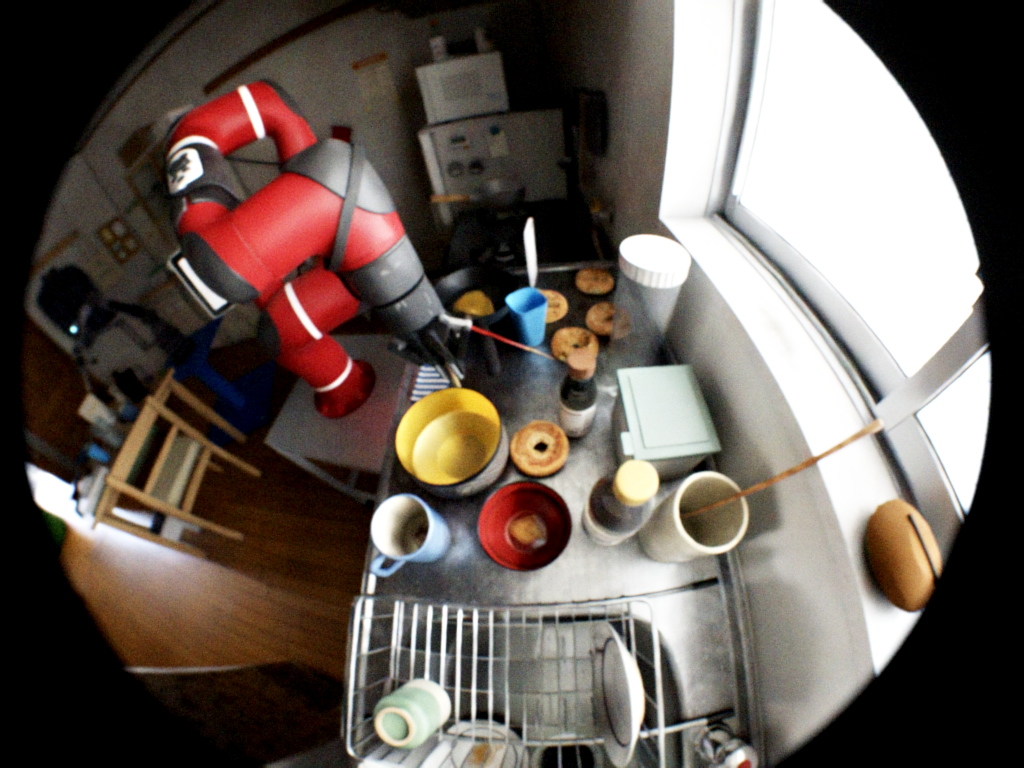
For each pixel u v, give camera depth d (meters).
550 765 0.258
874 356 0.187
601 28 0.435
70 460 1.025
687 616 0.275
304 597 0.997
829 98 0.156
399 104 1.350
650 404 0.352
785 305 0.290
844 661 0.095
